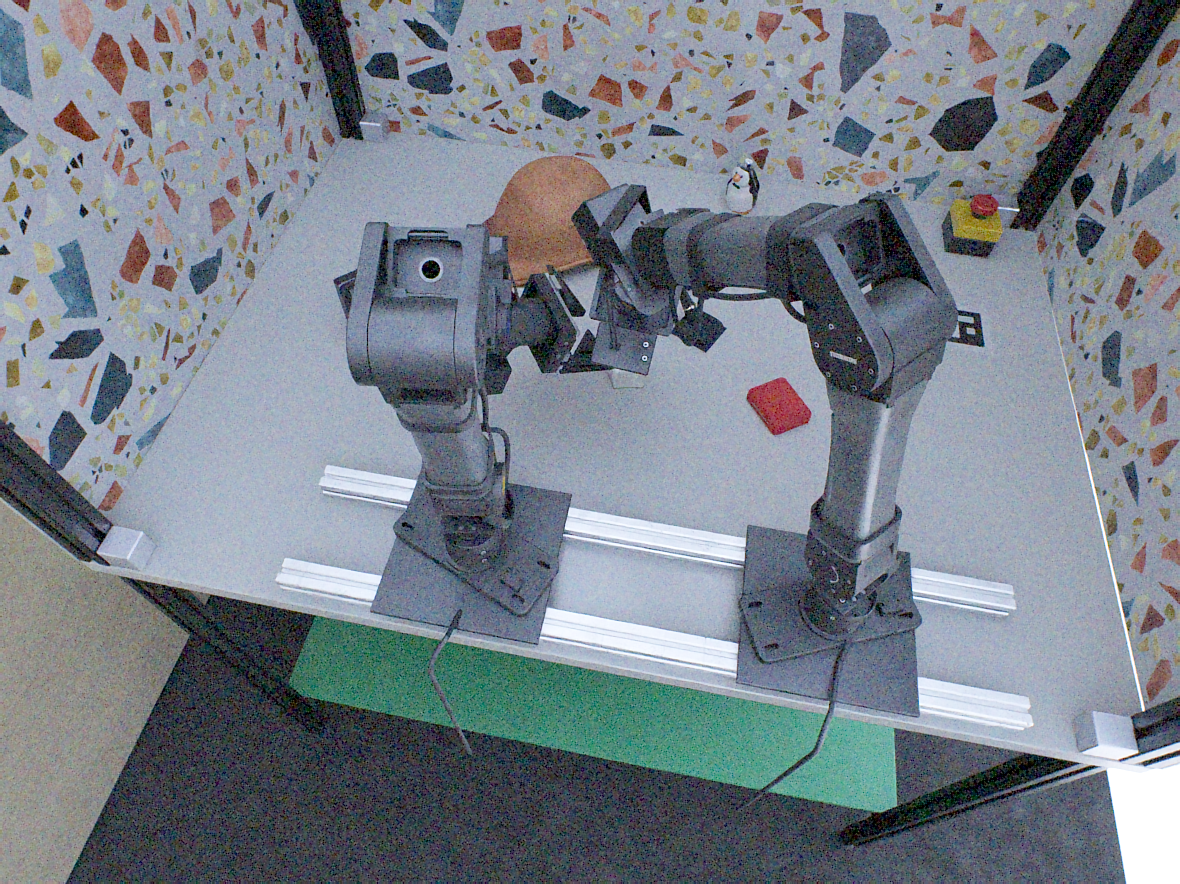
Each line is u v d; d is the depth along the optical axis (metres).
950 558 0.886
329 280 1.130
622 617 0.838
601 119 1.250
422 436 0.599
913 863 1.520
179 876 1.483
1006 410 1.013
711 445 0.972
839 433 0.601
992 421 1.002
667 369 1.043
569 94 1.223
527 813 1.561
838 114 1.165
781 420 0.969
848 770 1.394
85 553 0.851
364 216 1.214
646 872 1.504
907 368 0.523
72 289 0.787
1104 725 0.745
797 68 1.119
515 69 1.205
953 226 1.170
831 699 0.743
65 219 0.762
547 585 0.815
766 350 1.066
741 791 1.593
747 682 0.763
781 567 0.836
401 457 0.953
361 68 1.255
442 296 0.537
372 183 1.262
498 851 1.520
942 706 0.759
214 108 0.968
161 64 0.859
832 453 0.624
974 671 0.810
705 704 1.458
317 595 0.836
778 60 1.114
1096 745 0.738
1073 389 1.030
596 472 0.945
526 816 1.558
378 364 0.494
